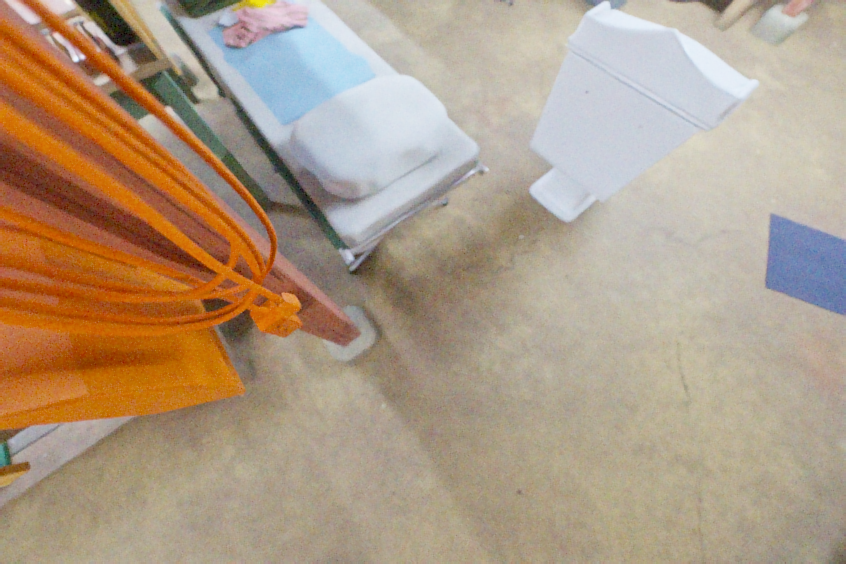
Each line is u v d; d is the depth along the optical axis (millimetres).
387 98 928
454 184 1029
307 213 1476
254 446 1103
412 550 985
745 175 1525
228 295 349
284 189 1532
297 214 1475
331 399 1159
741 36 1931
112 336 296
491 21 2025
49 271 187
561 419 1123
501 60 1877
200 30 1246
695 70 606
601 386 1164
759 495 1028
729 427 1105
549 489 1042
